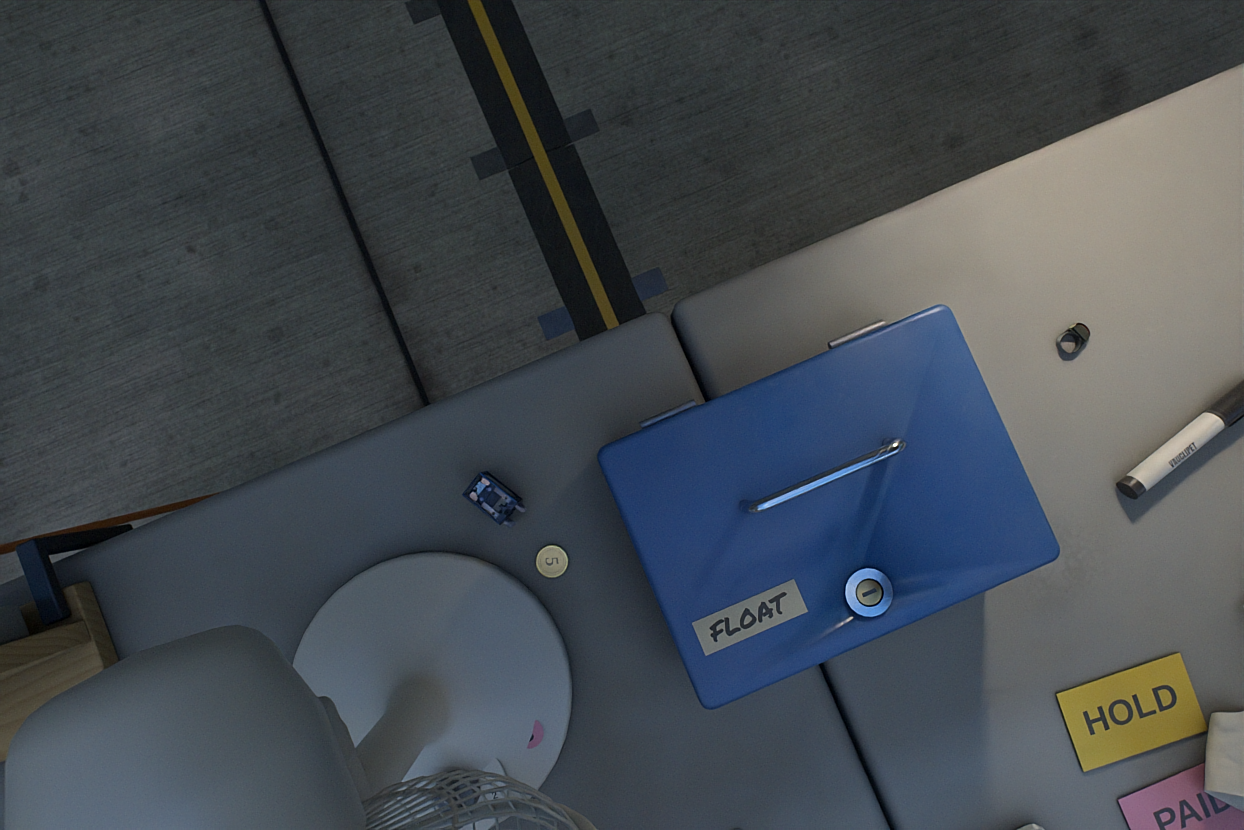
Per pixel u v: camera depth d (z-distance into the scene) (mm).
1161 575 528
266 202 1297
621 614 525
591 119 1308
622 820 516
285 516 529
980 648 524
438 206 1298
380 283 1294
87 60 1313
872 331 466
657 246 1294
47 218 1294
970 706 521
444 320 1285
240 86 1311
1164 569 528
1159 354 538
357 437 537
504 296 1288
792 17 1322
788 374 441
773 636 431
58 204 1296
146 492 1264
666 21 1321
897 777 518
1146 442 534
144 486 1265
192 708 232
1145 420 535
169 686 233
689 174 1303
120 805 214
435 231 1295
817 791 517
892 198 1301
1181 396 536
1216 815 515
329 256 1292
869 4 1324
